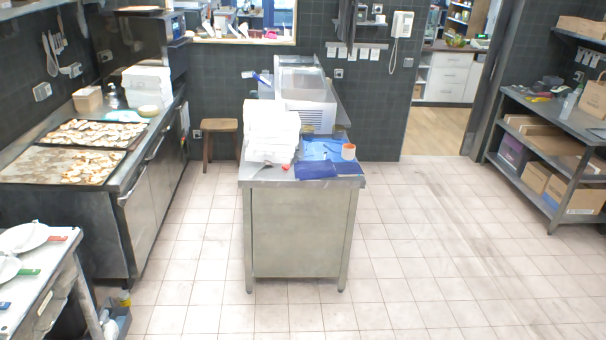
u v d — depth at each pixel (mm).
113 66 3072
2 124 2097
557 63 3765
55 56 2554
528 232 3214
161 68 2990
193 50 3504
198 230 3049
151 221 2628
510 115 3879
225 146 4017
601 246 3087
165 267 2678
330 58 3615
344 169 2153
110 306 2362
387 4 3400
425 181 3887
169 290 2499
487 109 4039
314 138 2519
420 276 2712
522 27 3567
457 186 3829
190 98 3732
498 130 4110
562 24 3423
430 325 2347
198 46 3488
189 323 2284
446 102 5859
